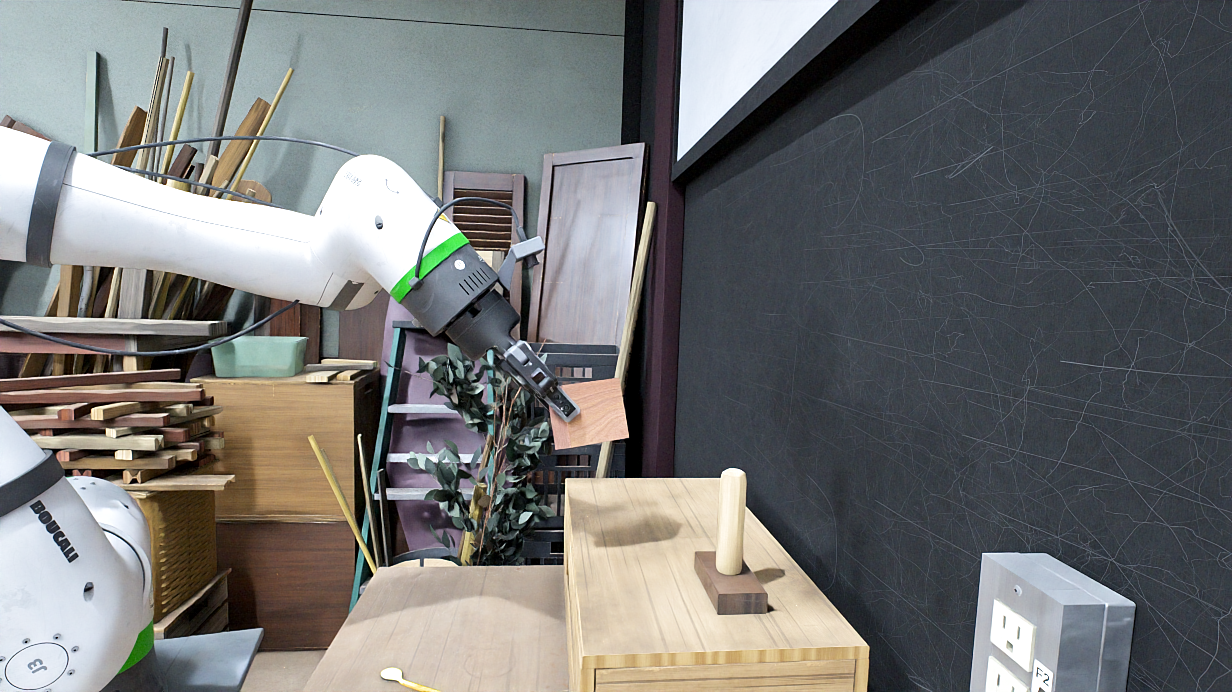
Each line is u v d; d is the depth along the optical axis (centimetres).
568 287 258.8
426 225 67.3
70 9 248.8
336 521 223.5
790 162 93.8
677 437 175.1
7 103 250.0
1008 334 47.7
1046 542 43.6
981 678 43.0
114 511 63.0
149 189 65.1
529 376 67.6
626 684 55.9
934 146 57.8
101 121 253.9
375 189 65.6
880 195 67.3
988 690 42.0
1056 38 43.8
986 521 49.7
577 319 255.4
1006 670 40.5
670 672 56.3
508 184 268.1
